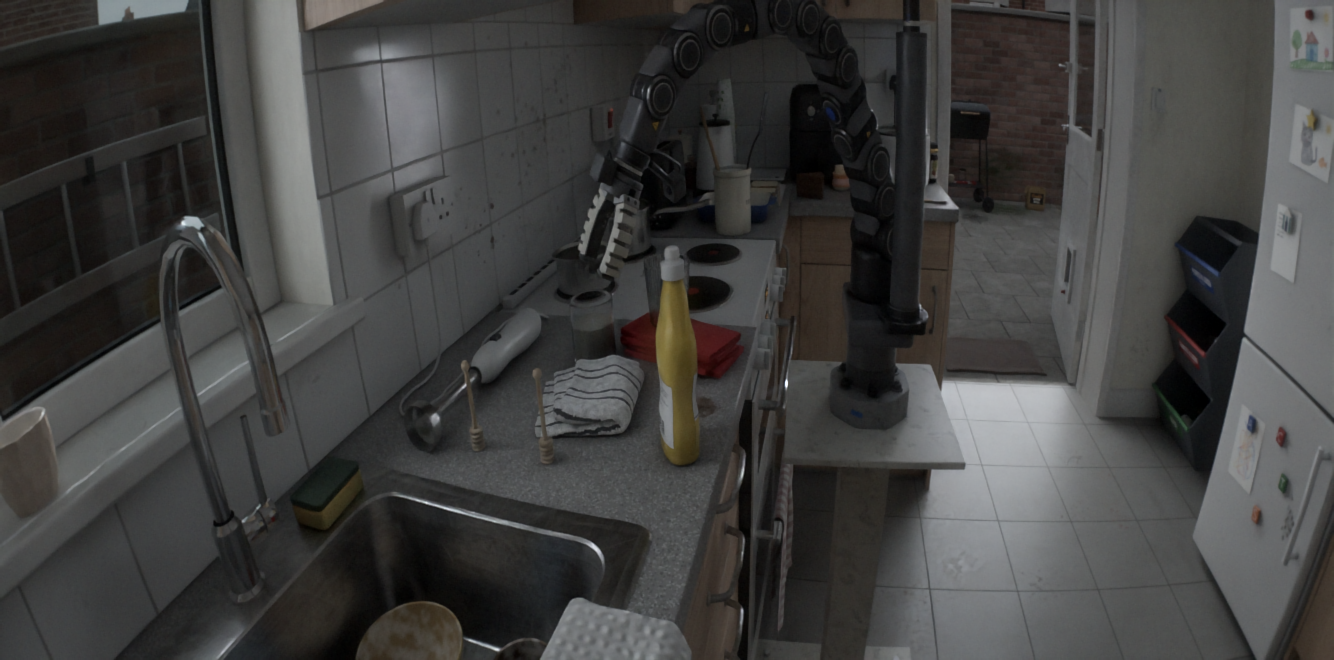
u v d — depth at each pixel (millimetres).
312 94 753
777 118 2492
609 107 1813
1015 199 6074
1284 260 1061
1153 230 2051
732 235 1656
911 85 813
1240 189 1805
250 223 798
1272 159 1101
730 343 977
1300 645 855
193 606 523
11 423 367
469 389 793
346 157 835
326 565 635
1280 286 1084
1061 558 1687
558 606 682
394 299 968
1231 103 1746
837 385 1078
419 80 999
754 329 1105
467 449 820
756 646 1536
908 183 855
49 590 357
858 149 910
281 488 718
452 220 1067
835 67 832
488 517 686
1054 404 2502
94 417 526
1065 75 5487
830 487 2239
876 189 943
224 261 394
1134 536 1666
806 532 2038
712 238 1674
